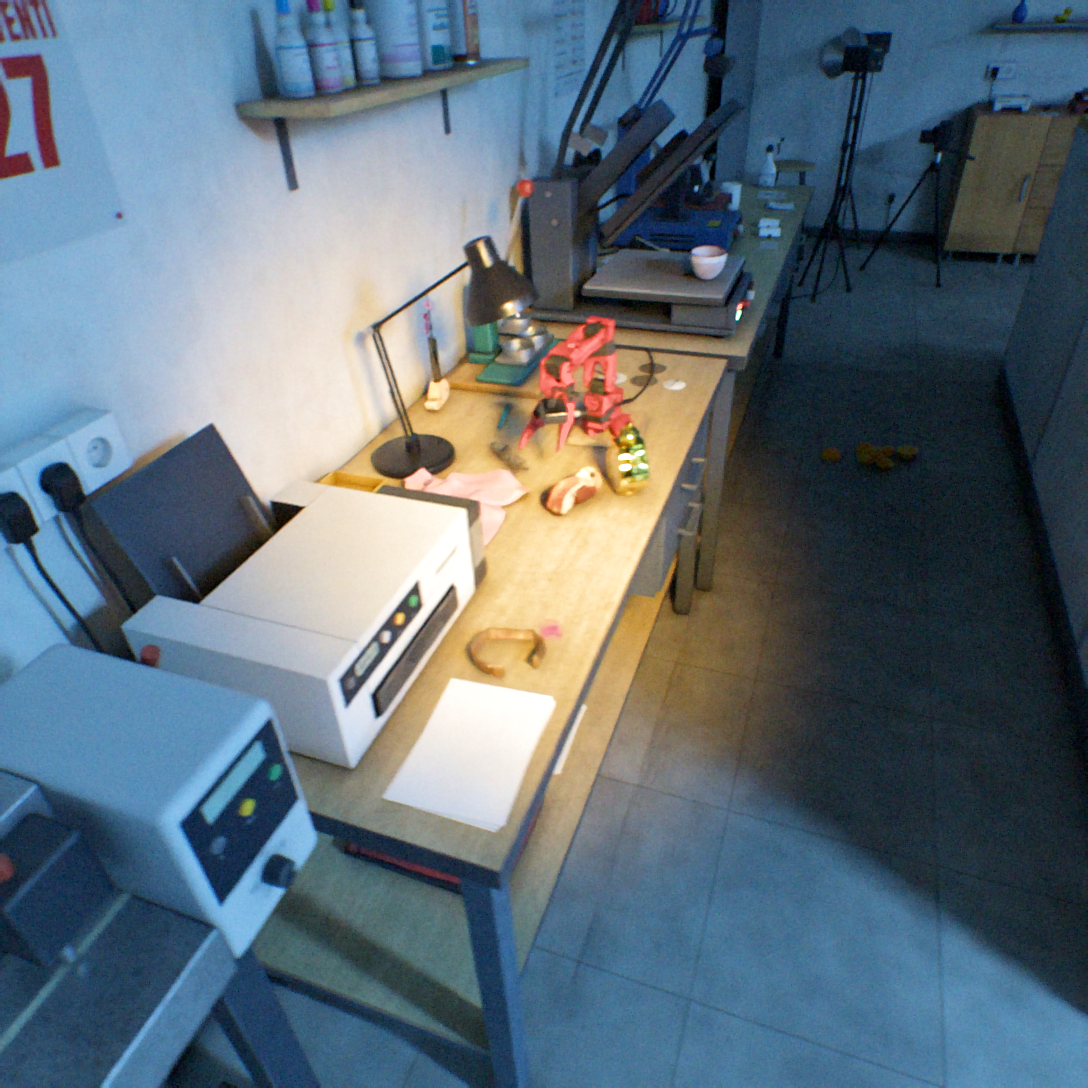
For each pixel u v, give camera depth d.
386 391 1.734
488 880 0.880
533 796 0.942
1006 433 3.281
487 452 1.642
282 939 1.427
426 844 0.894
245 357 1.298
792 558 2.634
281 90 1.269
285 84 1.185
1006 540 2.672
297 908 1.475
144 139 1.046
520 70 2.092
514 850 0.902
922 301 4.617
